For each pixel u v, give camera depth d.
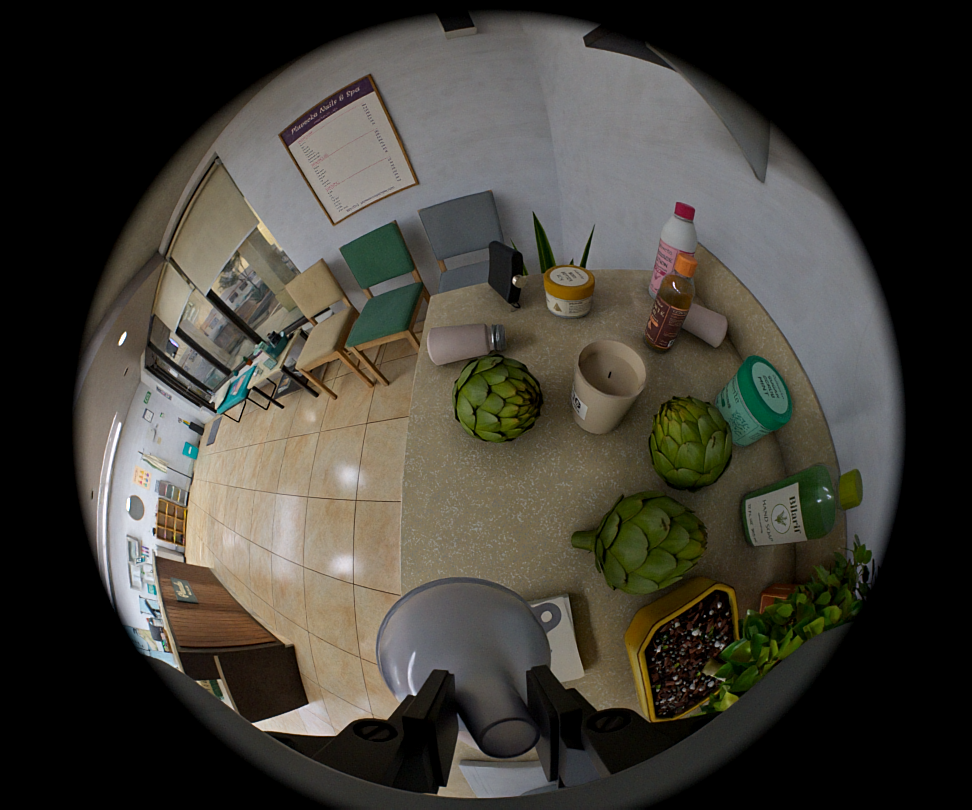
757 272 0.148
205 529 1.645
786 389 0.129
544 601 0.187
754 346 0.202
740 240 0.149
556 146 0.607
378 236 0.991
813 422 0.100
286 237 0.892
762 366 0.150
